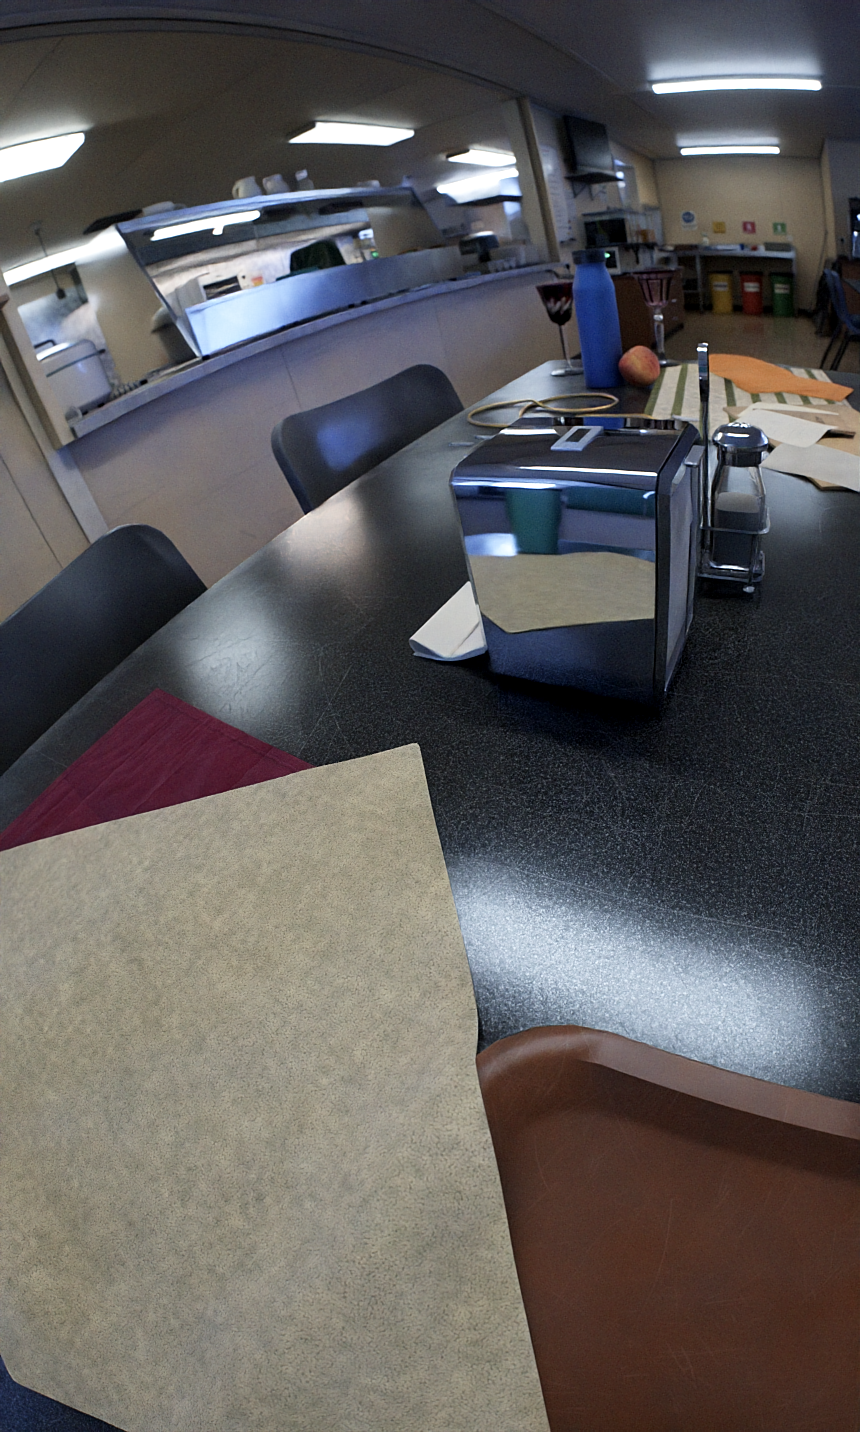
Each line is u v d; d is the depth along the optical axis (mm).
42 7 516
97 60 948
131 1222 166
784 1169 141
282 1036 227
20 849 351
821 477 489
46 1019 247
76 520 1522
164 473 1737
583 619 297
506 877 267
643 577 259
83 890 311
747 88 2145
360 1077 207
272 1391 100
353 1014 229
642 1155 162
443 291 2495
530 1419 94
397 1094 191
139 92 1334
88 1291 139
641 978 215
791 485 493
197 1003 245
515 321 3358
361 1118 190
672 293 4563
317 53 1501
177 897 294
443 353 2824
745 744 287
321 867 292
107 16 711
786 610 358
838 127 2629
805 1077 165
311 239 5925
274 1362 109
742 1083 156
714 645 349
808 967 196
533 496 261
